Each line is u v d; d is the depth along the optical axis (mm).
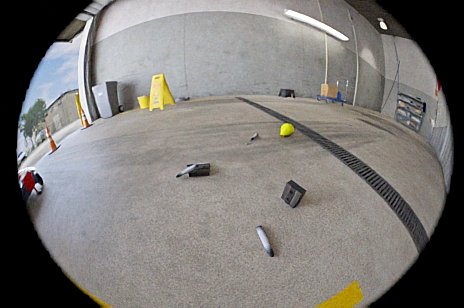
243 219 292
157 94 1667
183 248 214
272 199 345
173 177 431
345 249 166
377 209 229
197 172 429
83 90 1481
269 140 683
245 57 2436
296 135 746
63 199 206
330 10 1340
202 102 1998
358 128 966
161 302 73
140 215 277
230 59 2414
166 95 1882
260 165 491
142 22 1263
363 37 1862
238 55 2384
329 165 470
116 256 142
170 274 149
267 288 129
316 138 713
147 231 237
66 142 927
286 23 1916
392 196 262
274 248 216
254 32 2063
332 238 206
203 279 151
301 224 263
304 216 283
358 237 179
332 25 1805
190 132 807
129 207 293
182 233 249
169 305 72
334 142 666
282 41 2261
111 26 900
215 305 93
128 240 198
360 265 104
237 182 413
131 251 173
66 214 159
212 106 1605
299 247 208
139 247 190
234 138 709
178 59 2170
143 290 88
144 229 240
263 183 405
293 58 2569
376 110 4248
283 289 121
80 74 1185
